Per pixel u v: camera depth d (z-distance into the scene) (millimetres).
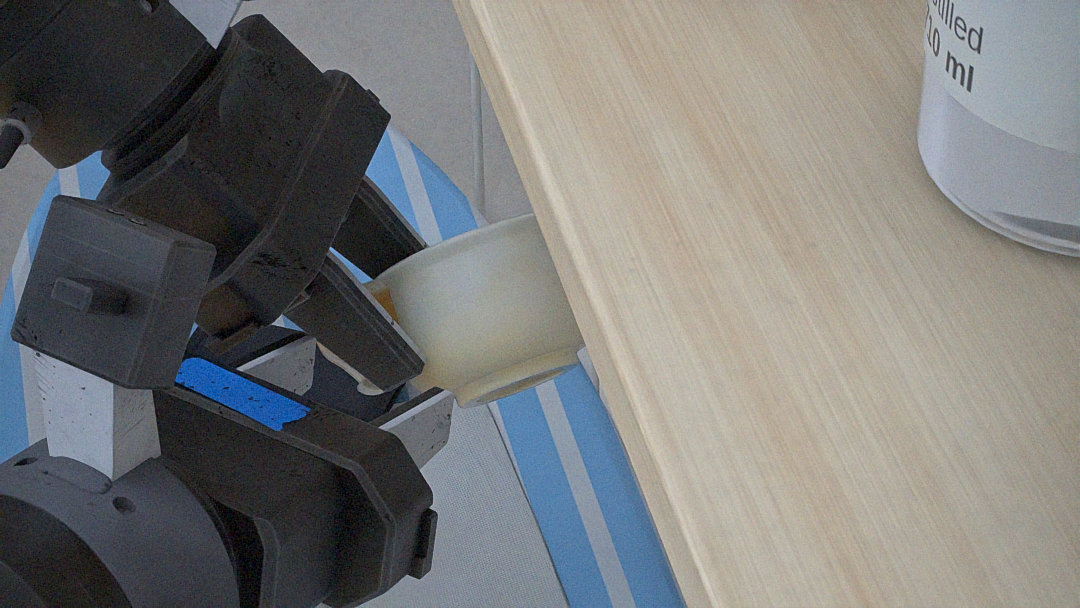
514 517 1157
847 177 487
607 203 482
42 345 609
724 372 441
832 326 451
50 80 727
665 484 421
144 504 625
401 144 1403
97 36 723
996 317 452
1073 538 406
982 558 403
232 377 714
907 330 449
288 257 750
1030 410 431
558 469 1185
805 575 400
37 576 589
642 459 436
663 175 489
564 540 1146
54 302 609
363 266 832
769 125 502
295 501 664
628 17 536
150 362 604
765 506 413
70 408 619
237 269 745
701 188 485
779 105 508
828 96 510
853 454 423
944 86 461
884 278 462
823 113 505
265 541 653
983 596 396
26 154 1579
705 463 422
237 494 661
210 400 701
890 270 463
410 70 1611
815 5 538
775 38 528
